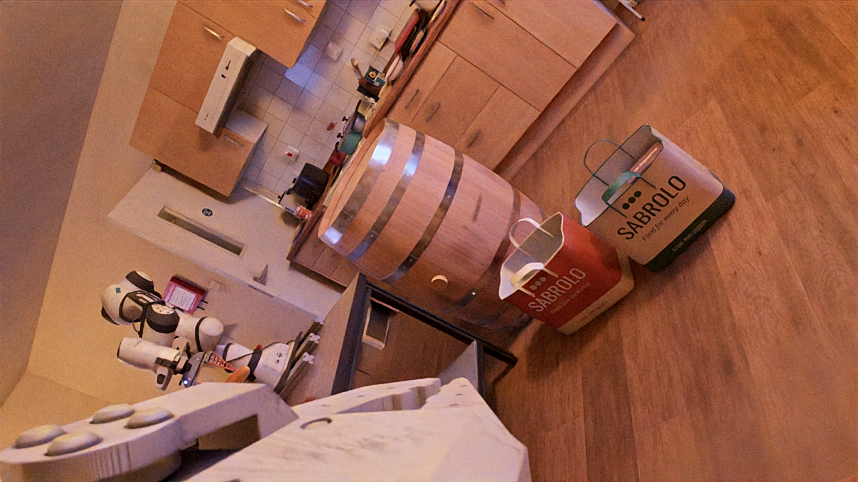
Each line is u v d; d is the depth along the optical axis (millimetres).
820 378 1162
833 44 1580
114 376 5545
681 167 1561
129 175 4036
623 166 1778
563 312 1945
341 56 3430
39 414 5468
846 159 1363
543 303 1923
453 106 2989
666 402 1499
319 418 76
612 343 1812
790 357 1246
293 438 68
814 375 1177
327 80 3530
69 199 4191
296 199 3850
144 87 3605
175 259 4530
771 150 1603
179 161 3583
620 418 1618
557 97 2986
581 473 1646
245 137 3481
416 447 59
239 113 3622
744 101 1812
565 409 1857
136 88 3611
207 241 3538
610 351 1802
